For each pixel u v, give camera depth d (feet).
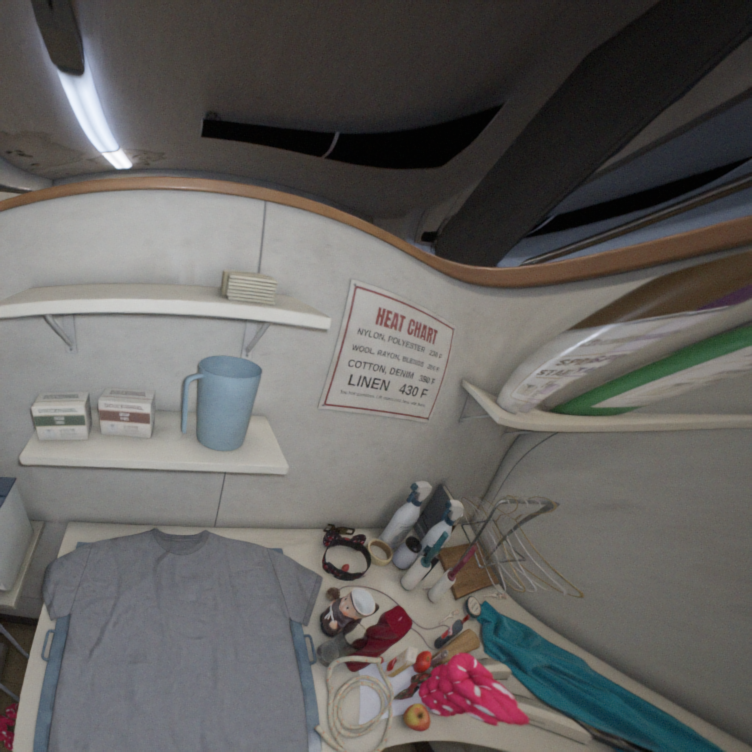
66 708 1.736
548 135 4.260
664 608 1.715
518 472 2.225
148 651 2.103
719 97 5.050
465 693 1.266
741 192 10.757
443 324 1.670
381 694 1.718
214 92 4.514
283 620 2.310
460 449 2.428
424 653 1.792
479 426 2.220
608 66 4.077
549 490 1.990
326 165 6.628
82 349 2.006
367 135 5.106
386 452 2.497
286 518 3.043
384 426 2.329
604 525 1.805
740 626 1.627
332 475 2.677
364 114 4.905
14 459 2.611
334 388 2.133
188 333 1.937
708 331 1.660
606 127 4.084
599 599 1.834
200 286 1.697
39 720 1.645
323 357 1.999
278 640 2.178
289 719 1.699
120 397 1.899
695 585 1.665
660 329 1.356
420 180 6.673
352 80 4.422
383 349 1.907
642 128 4.110
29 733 1.571
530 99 5.407
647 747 1.441
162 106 4.866
